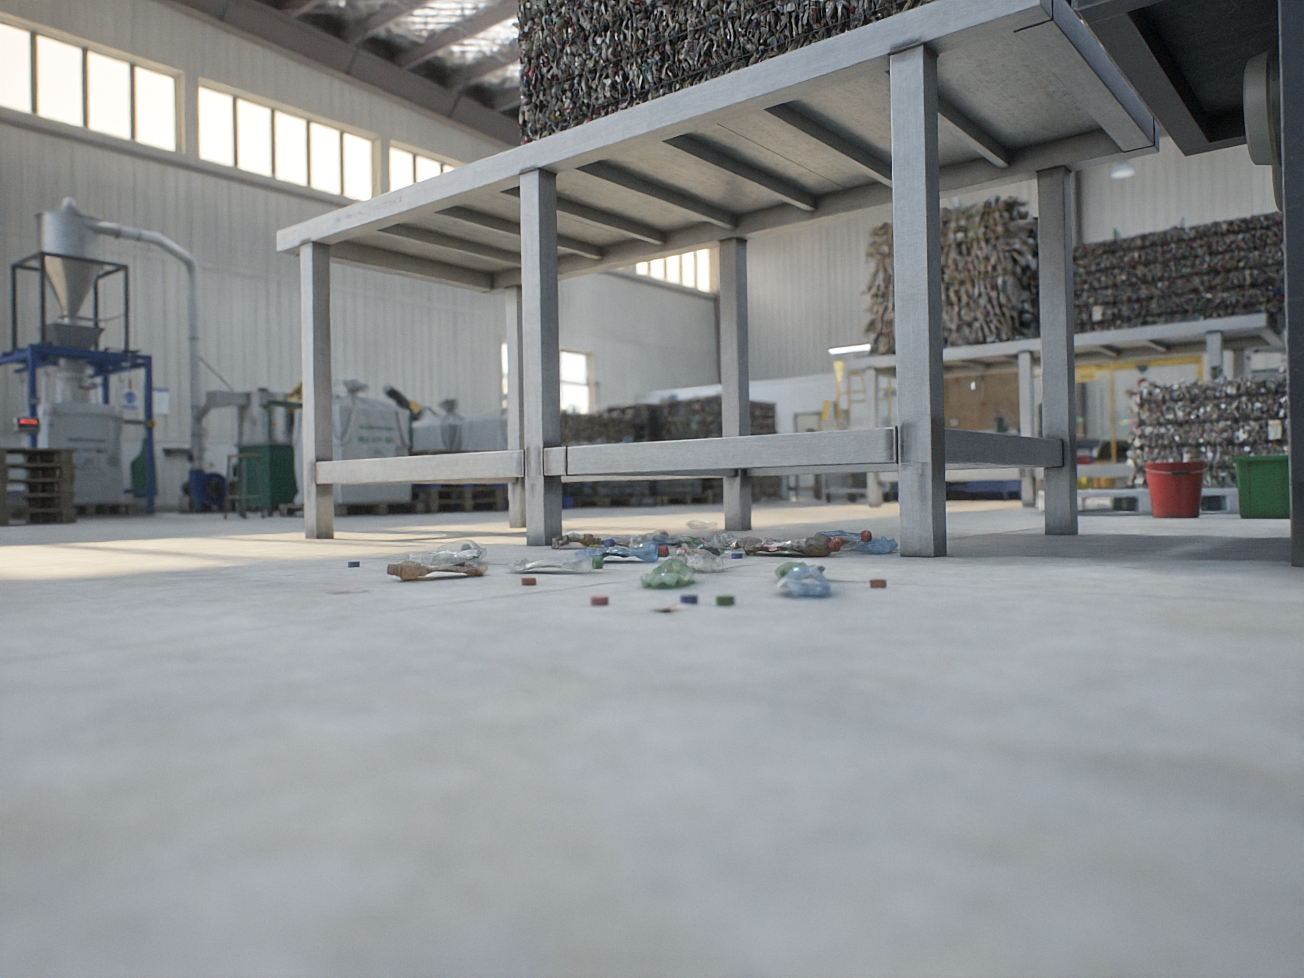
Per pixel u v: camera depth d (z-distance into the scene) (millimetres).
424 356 19756
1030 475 8557
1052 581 1885
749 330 27767
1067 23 2580
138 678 1029
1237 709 797
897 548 3002
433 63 19332
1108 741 705
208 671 1063
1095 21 2450
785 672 995
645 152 3666
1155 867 473
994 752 682
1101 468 8185
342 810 581
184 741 755
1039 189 3657
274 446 10785
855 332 25648
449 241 4800
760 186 3913
